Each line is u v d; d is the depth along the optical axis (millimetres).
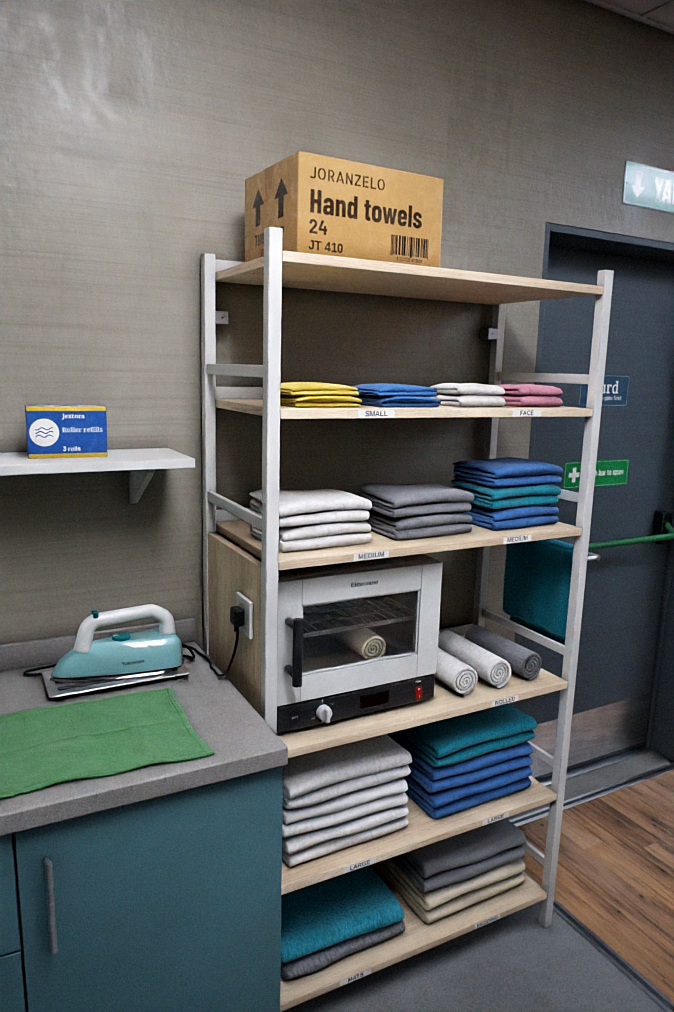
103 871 1249
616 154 2281
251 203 1614
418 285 1705
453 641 2040
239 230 1758
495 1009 1837
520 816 2650
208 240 1727
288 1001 1708
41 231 1555
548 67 2100
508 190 2110
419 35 1890
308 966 1770
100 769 1254
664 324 2755
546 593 2110
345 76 1815
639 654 3038
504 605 2267
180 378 1755
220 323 1735
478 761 1937
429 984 1909
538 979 1933
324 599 1612
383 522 1738
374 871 2166
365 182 1493
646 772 2966
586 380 1860
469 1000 1862
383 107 1878
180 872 1322
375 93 1861
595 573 2818
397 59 1873
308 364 1908
